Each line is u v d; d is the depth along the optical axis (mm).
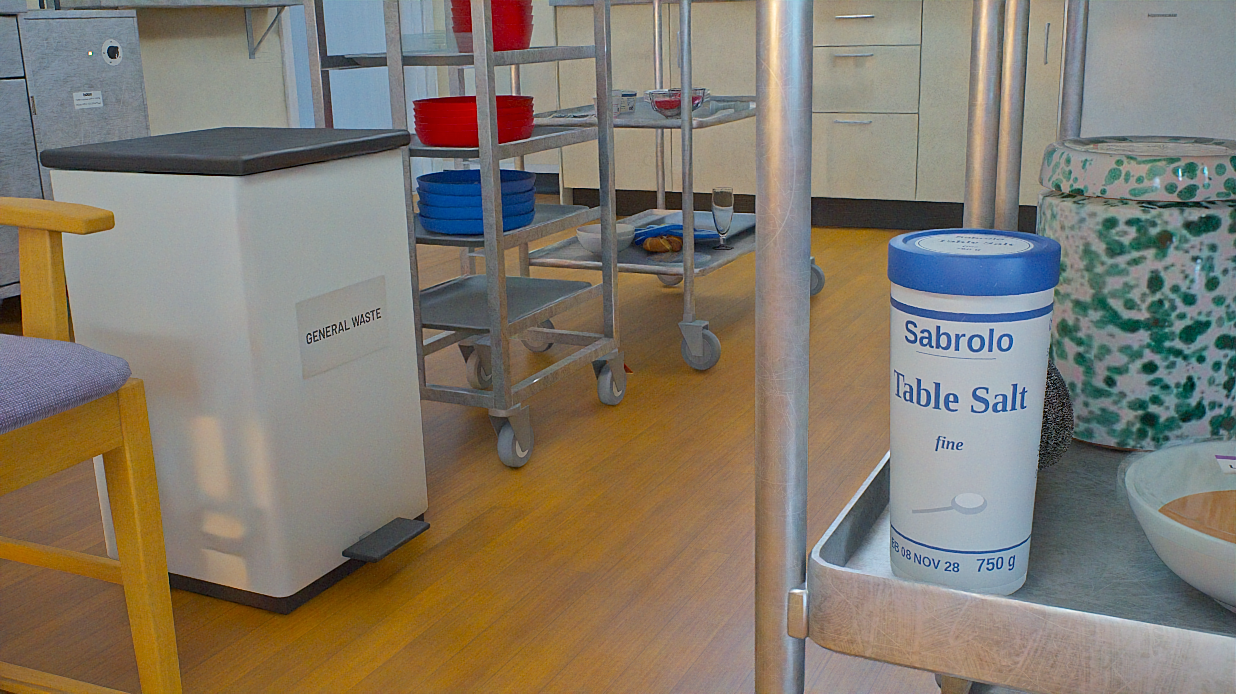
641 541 1918
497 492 2136
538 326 2995
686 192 2735
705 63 4685
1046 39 4091
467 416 2554
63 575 1855
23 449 1202
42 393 1195
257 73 4846
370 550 1765
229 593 1747
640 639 1615
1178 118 4014
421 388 2235
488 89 2018
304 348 1673
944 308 532
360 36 5895
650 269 2850
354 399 1784
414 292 2188
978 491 551
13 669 1556
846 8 4396
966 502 553
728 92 4673
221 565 1725
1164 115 4031
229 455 1662
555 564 1846
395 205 1830
